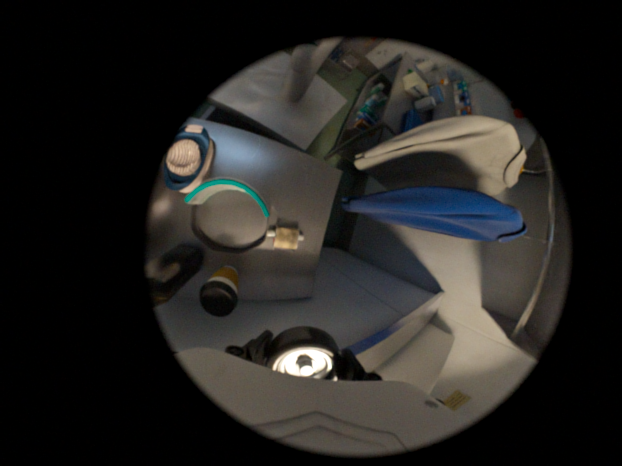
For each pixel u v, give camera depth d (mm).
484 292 496
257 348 52
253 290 244
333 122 1085
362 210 602
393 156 500
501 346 343
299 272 314
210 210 155
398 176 692
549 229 165
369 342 219
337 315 333
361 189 1392
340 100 371
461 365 464
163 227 90
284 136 318
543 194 263
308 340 69
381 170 698
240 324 180
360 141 1124
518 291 357
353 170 1447
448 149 338
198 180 119
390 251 1017
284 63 168
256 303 261
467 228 450
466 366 441
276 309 273
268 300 293
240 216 198
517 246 391
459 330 547
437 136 298
